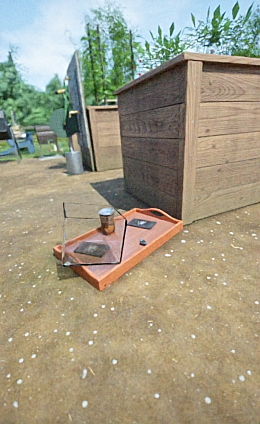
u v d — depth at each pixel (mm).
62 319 560
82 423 350
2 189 2013
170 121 896
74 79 2126
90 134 2354
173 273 702
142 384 401
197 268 716
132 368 431
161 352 458
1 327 547
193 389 386
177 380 403
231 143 960
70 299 626
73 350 477
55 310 591
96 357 458
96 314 568
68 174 2433
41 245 944
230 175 1036
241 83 859
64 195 1661
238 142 975
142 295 621
